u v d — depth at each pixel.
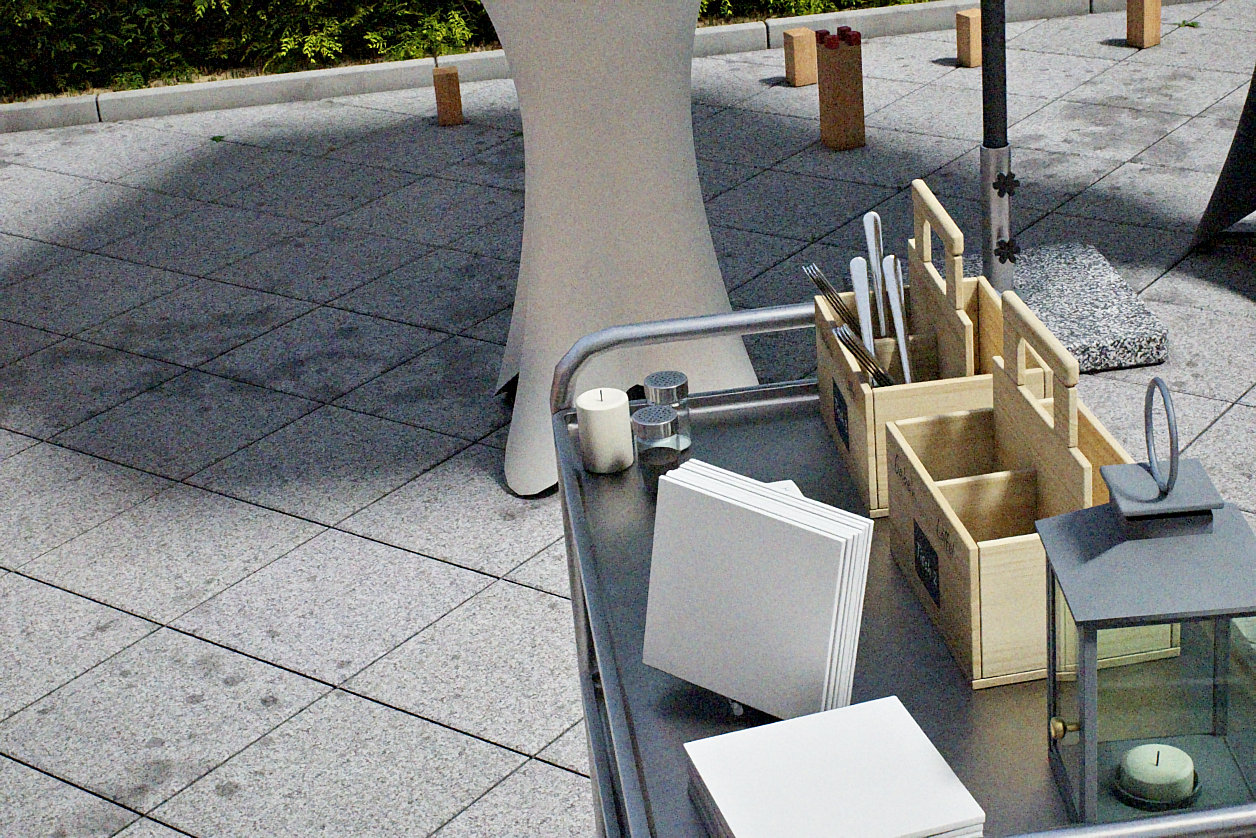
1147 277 4.827
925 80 6.310
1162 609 1.448
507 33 3.880
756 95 6.304
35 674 3.633
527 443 4.066
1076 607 1.458
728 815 1.539
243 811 3.225
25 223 5.766
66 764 3.377
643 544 2.008
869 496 2.010
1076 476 1.710
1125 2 6.817
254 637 3.687
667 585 1.735
